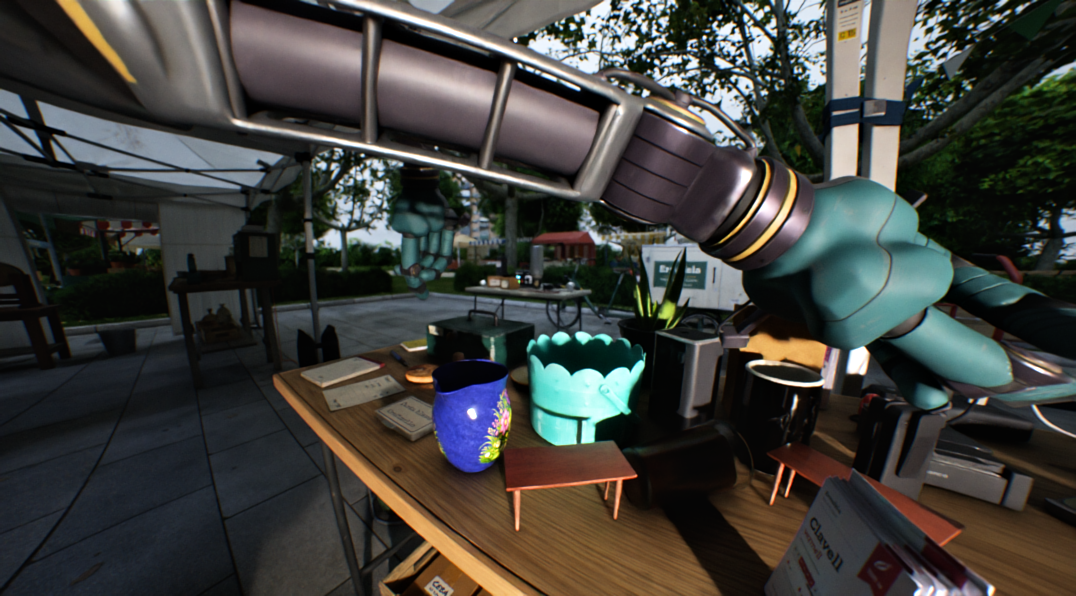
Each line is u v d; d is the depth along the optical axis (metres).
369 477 0.323
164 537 0.794
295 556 0.806
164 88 0.096
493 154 0.162
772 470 0.304
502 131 0.155
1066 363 2.358
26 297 2.086
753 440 0.321
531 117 0.152
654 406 0.444
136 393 1.743
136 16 0.082
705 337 0.396
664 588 0.193
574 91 0.162
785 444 0.271
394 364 0.690
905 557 0.105
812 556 0.149
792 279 0.190
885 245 0.155
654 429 0.421
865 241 0.160
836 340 0.180
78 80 0.091
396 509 0.292
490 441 0.312
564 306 4.229
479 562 0.219
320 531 0.915
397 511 0.292
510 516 0.268
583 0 0.798
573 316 5.363
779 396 0.297
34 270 2.314
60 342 2.316
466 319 0.820
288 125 0.129
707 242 0.226
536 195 8.916
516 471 0.250
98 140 2.281
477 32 0.118
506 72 0.132
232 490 1.035
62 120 2.083
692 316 2.981
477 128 0.152
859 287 0.150
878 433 0.250
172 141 2.585
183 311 1.892
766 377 0.309
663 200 0.194
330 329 2.338
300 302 5.964
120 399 1.643
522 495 0.296
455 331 0.690
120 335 2.499
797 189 0.171
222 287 1.884
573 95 0.159
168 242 3.070
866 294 0.149
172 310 3.157
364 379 0.593
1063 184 11.026
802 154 13.132
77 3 0.078
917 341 0.156
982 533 0.211
